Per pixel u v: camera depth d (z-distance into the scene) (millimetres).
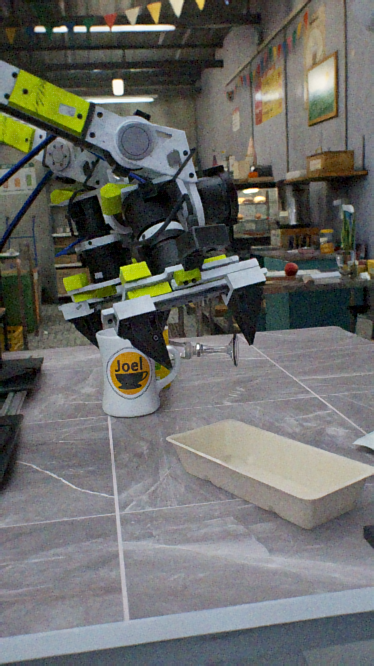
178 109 8695
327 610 473
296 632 484
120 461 750
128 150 713
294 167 4738
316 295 3580
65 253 931
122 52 6984
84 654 461
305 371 1123
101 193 764
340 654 1186
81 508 632
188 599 472
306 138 4430
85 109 699
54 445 816
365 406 907
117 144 711
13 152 8483
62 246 8397
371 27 432
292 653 957
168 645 470
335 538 548
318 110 4117
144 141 716
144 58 7277
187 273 705
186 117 8728
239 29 6035
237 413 907
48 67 6583
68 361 1308
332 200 4042
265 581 490
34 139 902
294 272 3012
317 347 1314
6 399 970
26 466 750
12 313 6190
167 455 761
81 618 456
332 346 1315
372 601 478
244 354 1285
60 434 858
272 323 3938
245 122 6083
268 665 935
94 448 798
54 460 764
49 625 450
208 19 5259
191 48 6767
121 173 733
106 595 483
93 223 887
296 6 4424
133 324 682
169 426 866
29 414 956
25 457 779
